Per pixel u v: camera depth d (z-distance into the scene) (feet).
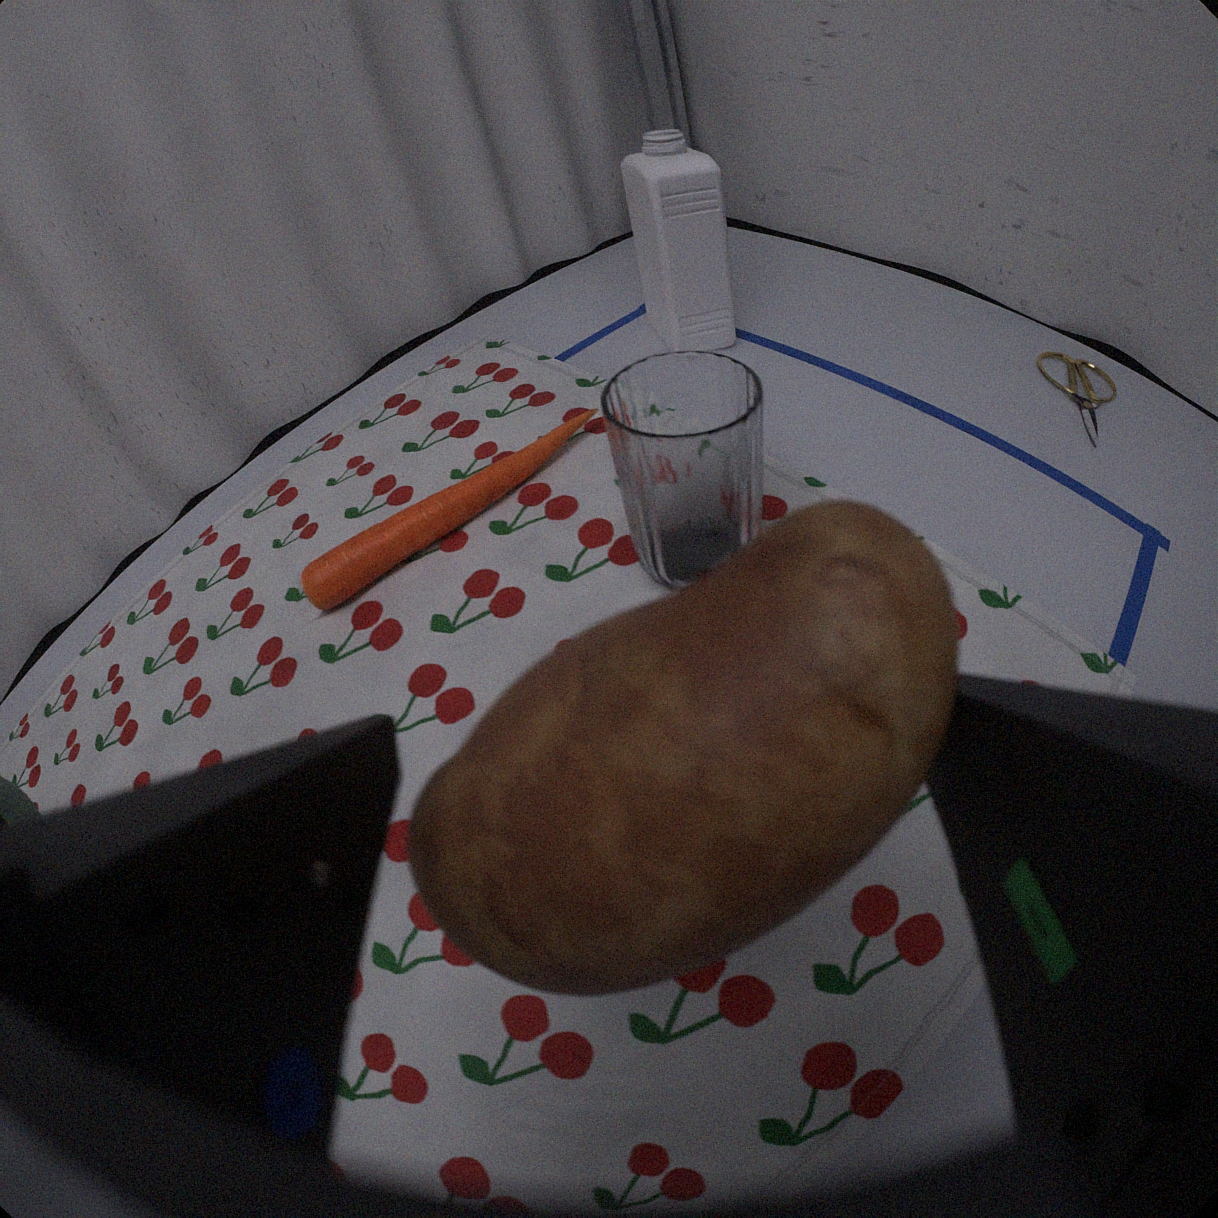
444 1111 0.552
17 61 0.416
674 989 0.622
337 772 0.256
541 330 1.649
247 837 0.182
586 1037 0.600
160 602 1.256
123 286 1.033
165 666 1.113
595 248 2.134
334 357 1.613
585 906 0.241
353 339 1.643
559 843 0.248
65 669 1.199
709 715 0.223
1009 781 0.194
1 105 0.467
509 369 1.529
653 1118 0.523
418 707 0.936
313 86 1.064
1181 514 0.858
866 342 1.354
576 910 0.243
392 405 1.543
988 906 0.201
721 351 1.411
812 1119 0.484
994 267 1.365
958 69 0.979
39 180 0.686
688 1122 0.513
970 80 0.976
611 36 1.476
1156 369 1.125
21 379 0.941
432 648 1.003
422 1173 0.494
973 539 0.934
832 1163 0.440
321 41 0.975
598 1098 0.548
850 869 0.242
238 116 0.986
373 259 1.545
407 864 0.777
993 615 0.836
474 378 1.536
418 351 1.735
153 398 1.264
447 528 1.134
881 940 0.604
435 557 1.136
